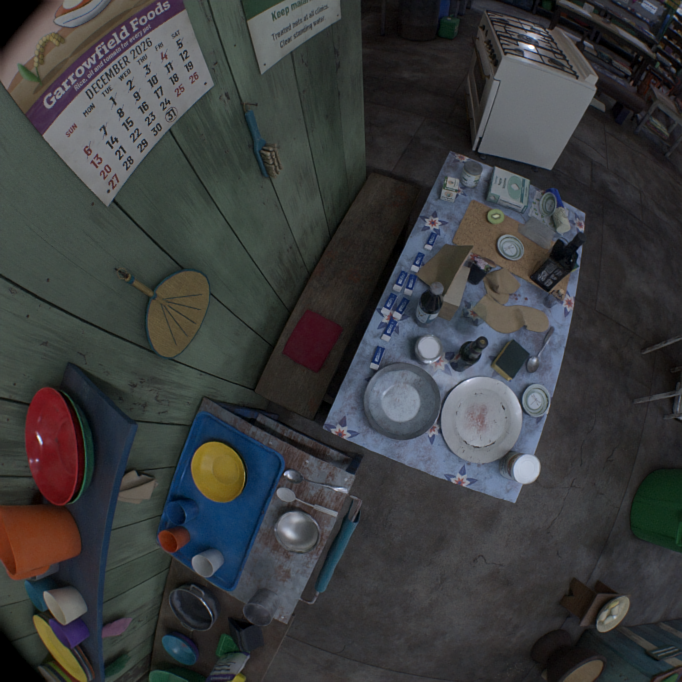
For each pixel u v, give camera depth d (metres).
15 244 0.228
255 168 0.767
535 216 1.088
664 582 1.286
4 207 0.182
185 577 0.887
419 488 1.547
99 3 0.117
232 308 0.973
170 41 0.297
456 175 1.126
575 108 1.381
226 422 0.899
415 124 2.151
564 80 1.219
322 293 1.332
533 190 1.122
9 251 0.220
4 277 0.229
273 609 0.689
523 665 1.209
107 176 0.356
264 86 0.607
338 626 1.329
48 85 0.148
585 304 1.807
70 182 0.290
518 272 1.023
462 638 1.302
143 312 0.592
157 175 0.472
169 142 0.456
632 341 1.751
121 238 0.455
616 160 2.185
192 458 0.863
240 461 0.825
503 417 0.910
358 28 0.775
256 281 1.056
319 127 0.955
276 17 0.465
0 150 0.130
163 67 0.326
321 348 1.259
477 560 1.442
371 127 2.134
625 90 1.953
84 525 0.330
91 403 0.386
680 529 0.930
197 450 0.792
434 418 0.863
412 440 0.896
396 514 1.512
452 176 1.124
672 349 1.741
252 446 0.880
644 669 0.585
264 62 0.544
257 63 0.533
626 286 1.848
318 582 0.845
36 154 0.200
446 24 2.430
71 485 0.316
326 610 1.357
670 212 2.075
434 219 1.071
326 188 1.252
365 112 2.185
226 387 1.120
